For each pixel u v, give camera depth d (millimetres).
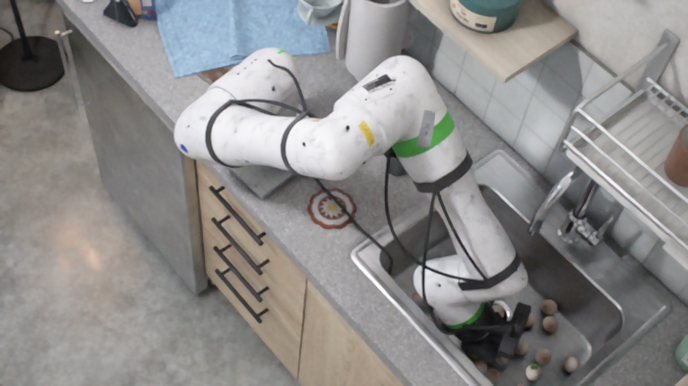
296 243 2054
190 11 2406
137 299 2940
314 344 2378
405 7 2092
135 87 2303
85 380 2781
